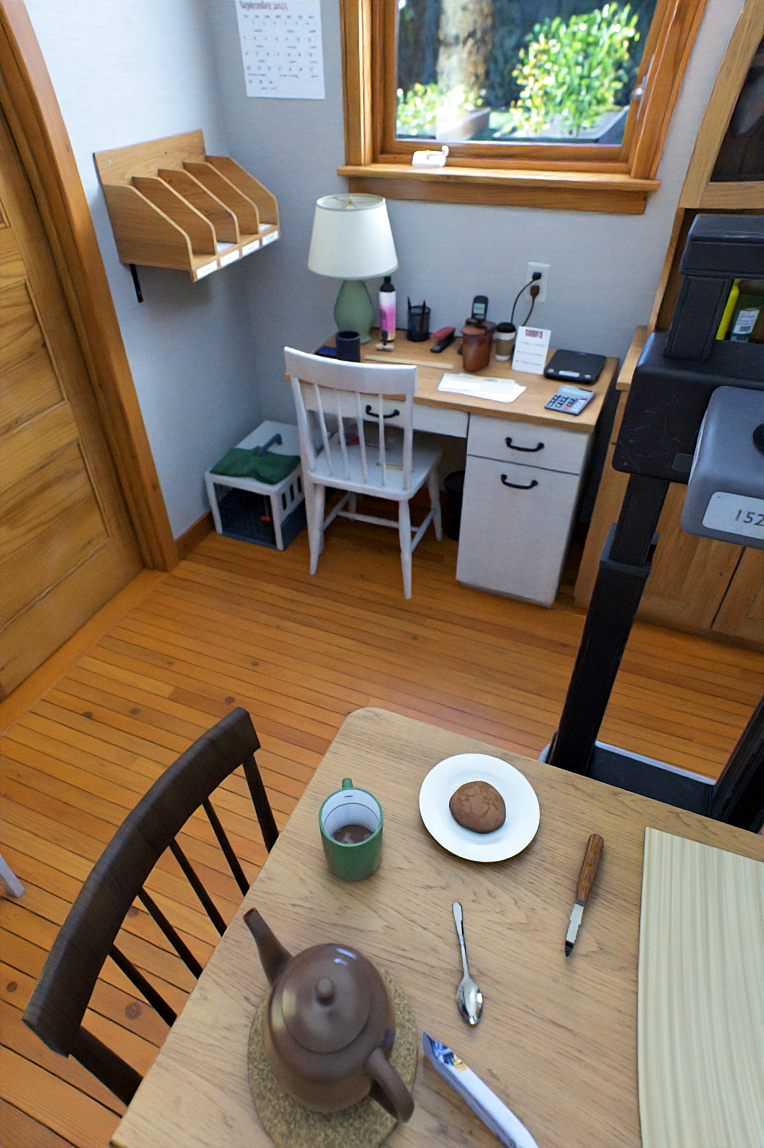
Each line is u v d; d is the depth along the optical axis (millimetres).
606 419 2387
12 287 1819
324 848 891
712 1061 756
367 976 709
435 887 901
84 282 1931
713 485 746
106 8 1834
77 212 1833
